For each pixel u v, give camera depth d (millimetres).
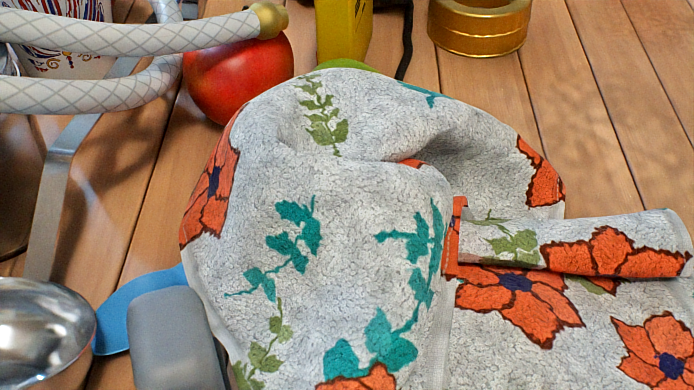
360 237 262
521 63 473
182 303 231
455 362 265
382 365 246
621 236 319
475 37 464
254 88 393
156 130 428
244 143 285
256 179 275
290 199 268
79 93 305
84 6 412
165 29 345
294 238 272
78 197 388
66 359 308
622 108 435
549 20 508
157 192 390
